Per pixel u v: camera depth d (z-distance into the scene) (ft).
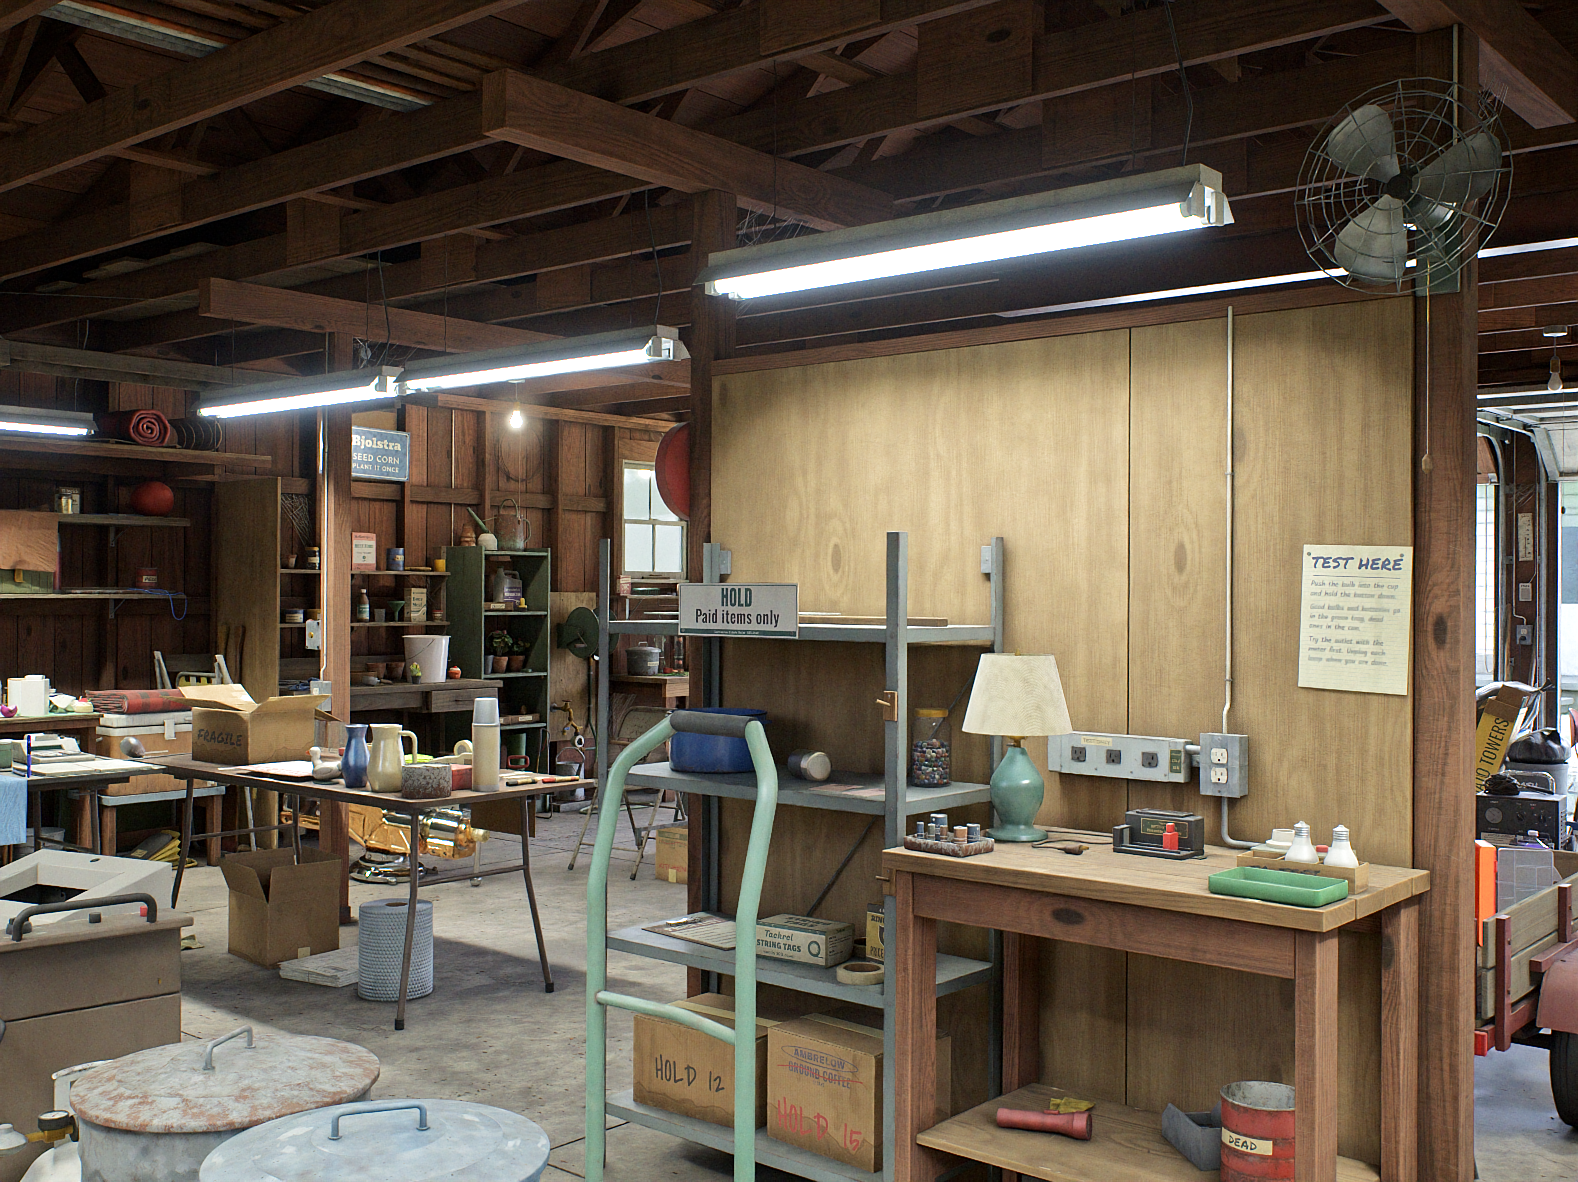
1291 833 9.636
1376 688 9.861
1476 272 9.789
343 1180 6.743
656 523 36.586
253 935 19.149
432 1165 6.910
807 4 11.382
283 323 20.757
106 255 24.661
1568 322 22.894
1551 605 32.428
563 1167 12.460
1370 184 15.107
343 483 21.455
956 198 29.860
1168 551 10.797
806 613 12.293
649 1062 12.366
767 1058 11.928
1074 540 11.273
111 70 20.393
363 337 21.854
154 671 27.436
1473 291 9.745
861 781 11.829
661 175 13.234
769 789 6.275
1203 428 10.637
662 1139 13.110
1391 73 12.670
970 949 11.823
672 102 20.744
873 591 12.438
